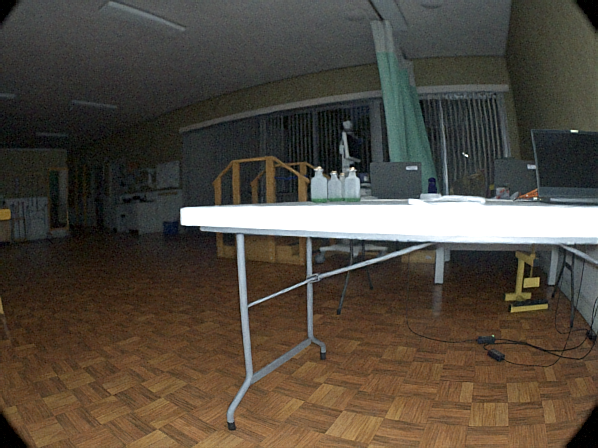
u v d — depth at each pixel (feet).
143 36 11.375
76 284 8.321
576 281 5.146
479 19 9.678
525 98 10.057
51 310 5.806
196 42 12.966
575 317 4.393
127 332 5.347
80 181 34.179
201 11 10.236
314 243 13.837
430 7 9.622
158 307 6.989
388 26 10.694
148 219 24.889
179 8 9.713
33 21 6.979
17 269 9.293
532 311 5.332
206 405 3.341
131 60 13.588
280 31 12.633
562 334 3.933
